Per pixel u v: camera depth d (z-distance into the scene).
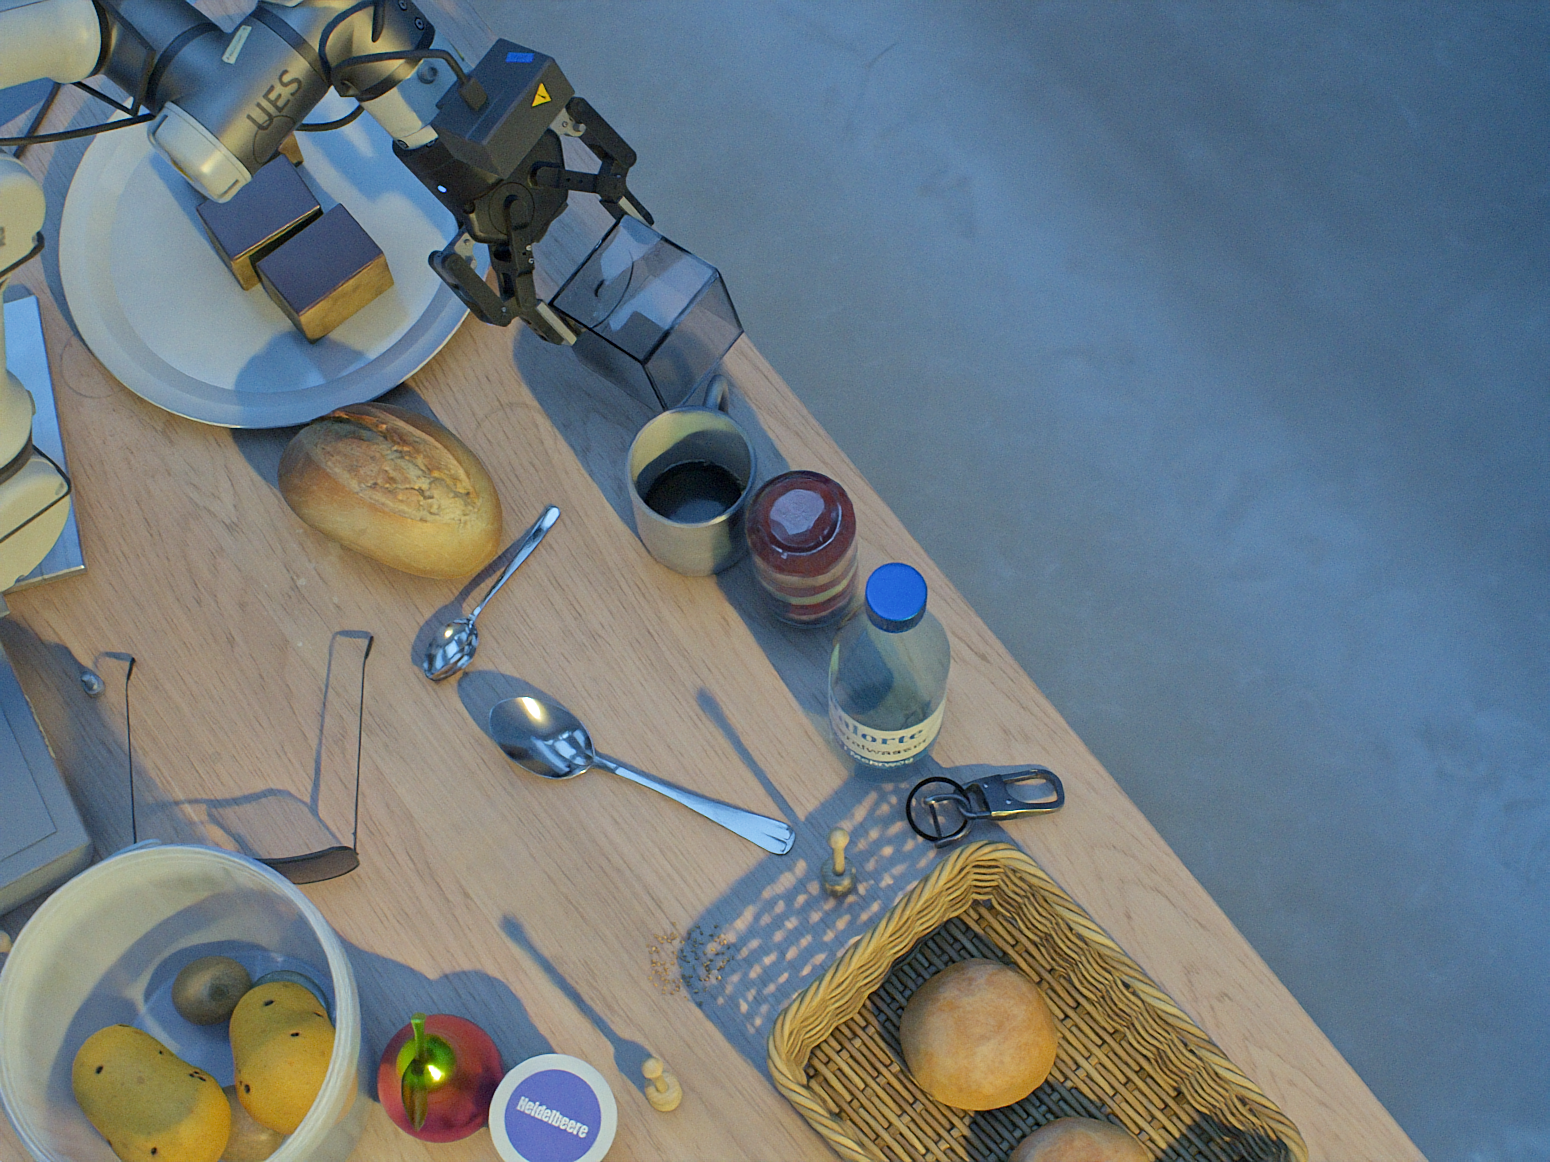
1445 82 2.518
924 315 2.428
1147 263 2.446
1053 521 2.349
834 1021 1.429
